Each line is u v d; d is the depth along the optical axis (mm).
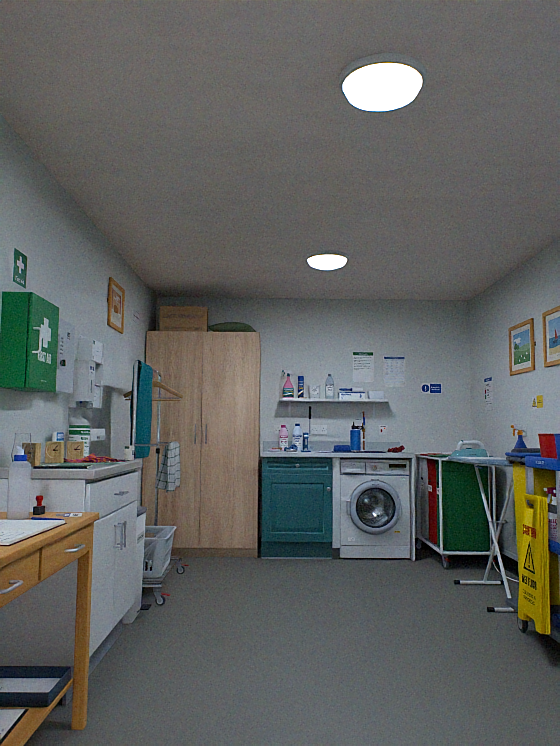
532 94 2476
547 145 2910
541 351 4558
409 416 6147
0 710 2042
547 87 2425
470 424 6145
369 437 6124
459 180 3319
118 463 3097
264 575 4845
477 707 2530
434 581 4694
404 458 5825
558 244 4301
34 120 2716
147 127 2770
